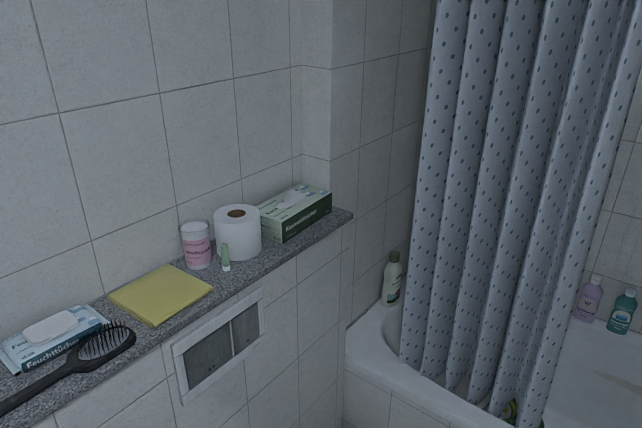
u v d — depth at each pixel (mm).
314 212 1239
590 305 1707
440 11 1051
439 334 1474
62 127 800
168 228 1046
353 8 1195
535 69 975
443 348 1541
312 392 1456
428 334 1422
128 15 836
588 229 1070
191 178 1058
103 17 803
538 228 1104
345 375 1628
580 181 1117
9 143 742
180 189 1042
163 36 903
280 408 1322
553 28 954
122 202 934
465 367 1553
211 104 1043
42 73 752
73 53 780
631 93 941
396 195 1727
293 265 1167
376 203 1615
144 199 974
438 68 1115
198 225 1037
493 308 1287
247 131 1157
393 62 1434
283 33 1160
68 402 743
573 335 1763
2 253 781
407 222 1885
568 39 1021
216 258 1093
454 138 1136
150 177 970
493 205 1239
